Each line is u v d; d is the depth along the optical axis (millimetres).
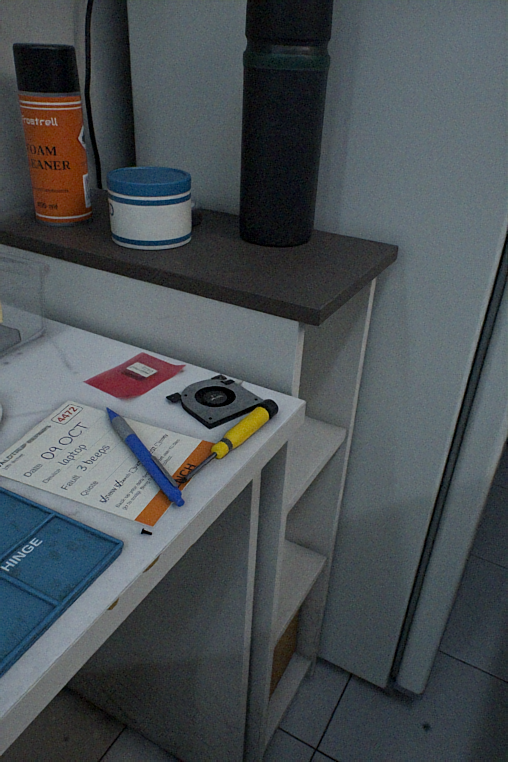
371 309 738
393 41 614
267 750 1008
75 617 344
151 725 983
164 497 434
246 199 649
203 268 595
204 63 724
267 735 970
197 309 590
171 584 768
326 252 655
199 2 694
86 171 692
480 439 763
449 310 709
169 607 795
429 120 630
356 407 836
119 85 860
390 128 652
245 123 616
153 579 391
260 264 613
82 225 706
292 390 576
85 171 690
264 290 551
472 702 1096
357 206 709
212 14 693
